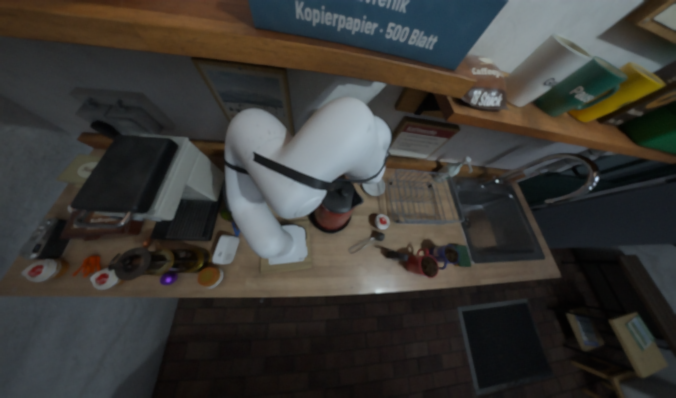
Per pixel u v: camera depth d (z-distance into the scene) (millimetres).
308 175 141
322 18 116
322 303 1274
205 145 606
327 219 476
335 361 1136
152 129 467
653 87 250
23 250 383
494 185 838
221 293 478
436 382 1168
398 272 585
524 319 1452
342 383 1090
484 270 639
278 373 1065
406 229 657
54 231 427
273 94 413
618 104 285
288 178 147
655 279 1372
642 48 310
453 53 133
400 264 597
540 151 678
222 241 465
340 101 135
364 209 663
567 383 1287
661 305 1250
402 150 648
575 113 330
